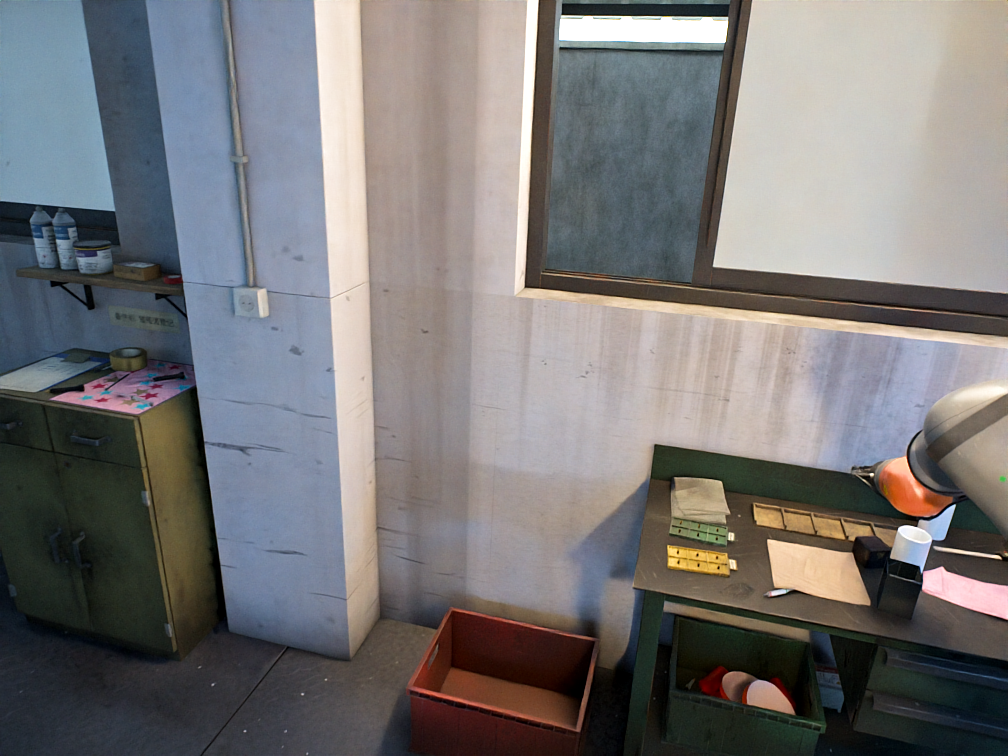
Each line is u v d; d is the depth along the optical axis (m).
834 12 1.757
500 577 2.466
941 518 1.866
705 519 1.939
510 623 2.303
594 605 2.400
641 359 2.055
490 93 1.910
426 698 2.019
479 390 2.233
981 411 1.083
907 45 1.740
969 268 1.872
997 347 1.793
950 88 1.747
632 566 2.306
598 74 4.099
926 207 1.850
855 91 1.803
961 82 1.737
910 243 1.889
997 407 1.078
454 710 2.012
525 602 2.474
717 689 2.097
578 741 2.035
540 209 2.103
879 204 1.876
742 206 1.969
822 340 1.901
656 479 2.149
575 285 2.155
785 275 1.992
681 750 1.930
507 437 2.265
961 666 1.521
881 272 1.932
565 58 4.117
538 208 2.103
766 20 1.801
